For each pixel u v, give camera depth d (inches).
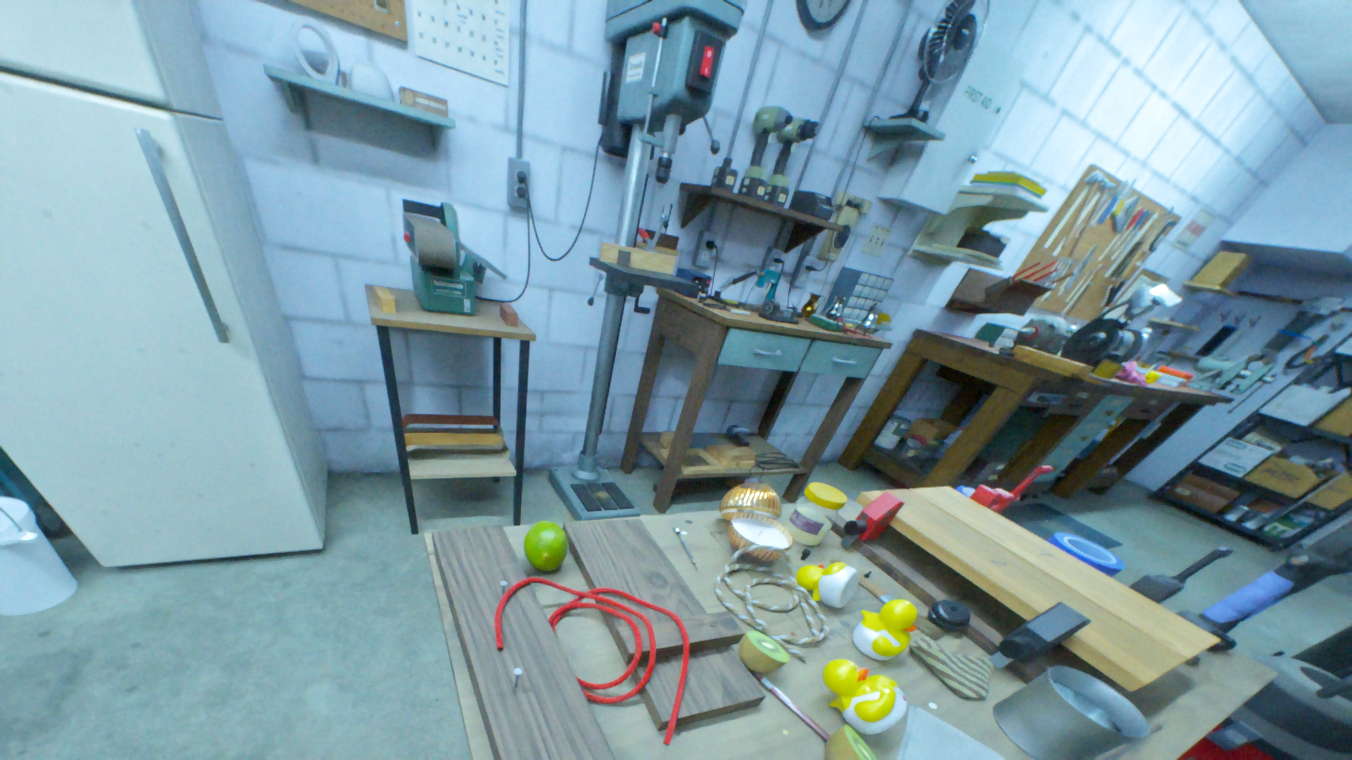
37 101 28.78
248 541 54.54
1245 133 101.83
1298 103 101.65
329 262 57.25
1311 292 136.78
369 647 50.84
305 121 48.50
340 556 61.17
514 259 64.71
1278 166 113.95
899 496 30.45
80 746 37.87
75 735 38.43
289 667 47.08
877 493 30.09
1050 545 28.96
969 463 100.49
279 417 47.25
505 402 79.16
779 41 59.07
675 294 71.52
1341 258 115.72
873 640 20.64
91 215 32.78
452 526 71.09
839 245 80.51
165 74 31.32
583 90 55.16
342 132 50.06
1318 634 101.09
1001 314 112.83
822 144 69.72
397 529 67.93
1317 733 42.21
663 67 44.40
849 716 16.95
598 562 21.76
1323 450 139.03
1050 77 76.03
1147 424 124.84
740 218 72.71
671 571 22.32
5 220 31.49
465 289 52.01
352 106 49.03
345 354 64.89
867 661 21.05
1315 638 99.20
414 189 55.54
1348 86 94.47
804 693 18.76
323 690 45.83
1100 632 21.71
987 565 24.94
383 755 42.00
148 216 33.84
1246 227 121.97
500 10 48.16
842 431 121.09
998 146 81.12
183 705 42.05
